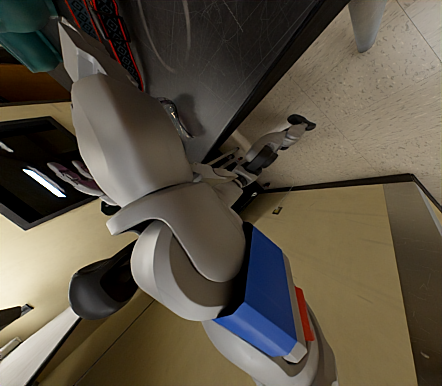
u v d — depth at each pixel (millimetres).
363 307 329
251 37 79
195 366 416
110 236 1151
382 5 187
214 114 149
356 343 289
